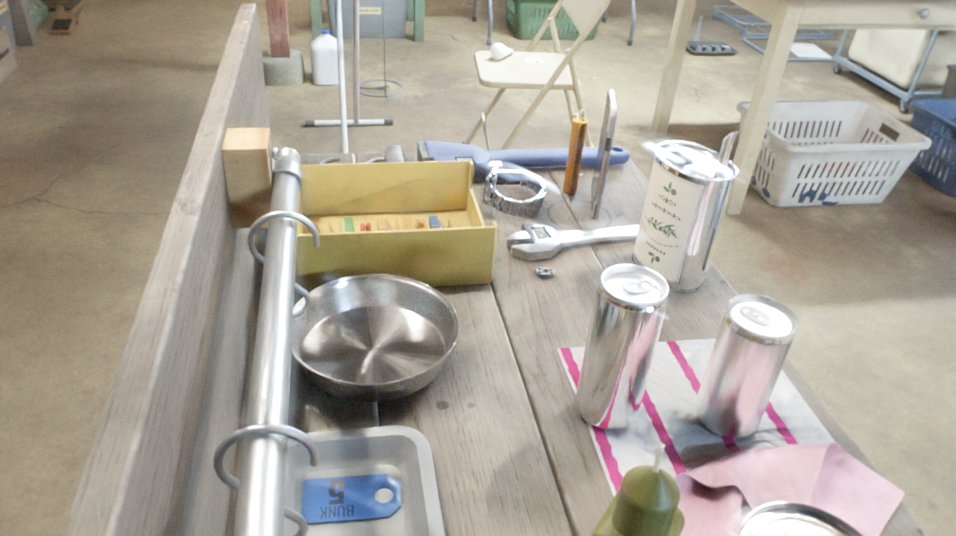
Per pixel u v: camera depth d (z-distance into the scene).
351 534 0.491
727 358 0.551
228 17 4.399
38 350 1.870
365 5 4.082
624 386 0.555
